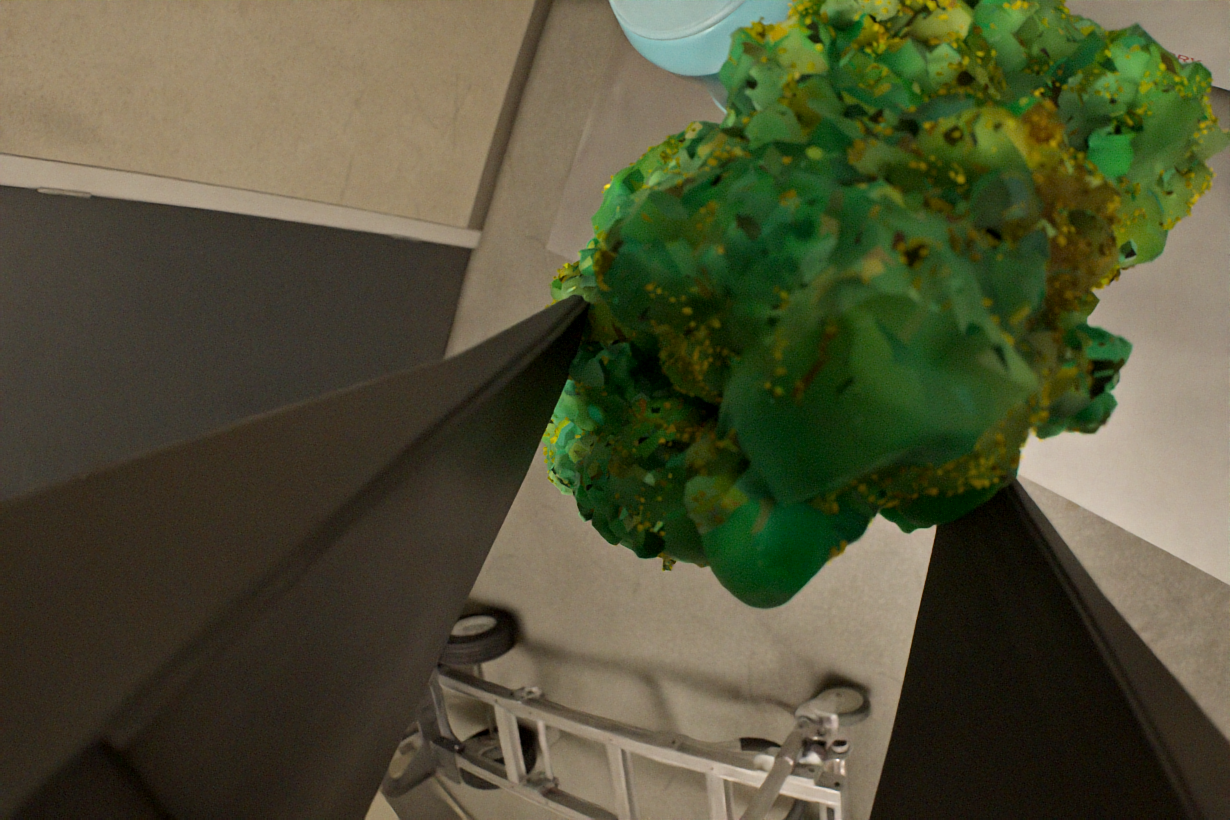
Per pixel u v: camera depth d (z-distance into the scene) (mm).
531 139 1528
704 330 59
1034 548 57
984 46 59
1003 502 66
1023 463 219
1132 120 56
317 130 1158
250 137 1053
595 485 81
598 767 1532
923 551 1001
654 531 72
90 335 975
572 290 84
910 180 51
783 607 1176
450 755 1499
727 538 56
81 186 849
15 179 760
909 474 54
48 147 779
